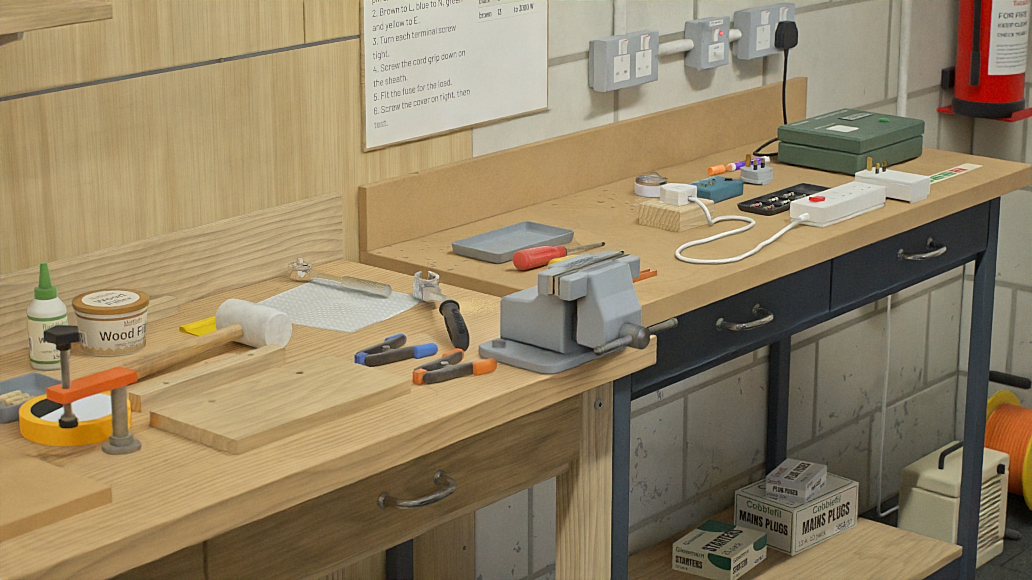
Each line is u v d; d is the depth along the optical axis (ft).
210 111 9.437
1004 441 14.370
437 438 7.991
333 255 10.123
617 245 10.420
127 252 9.135
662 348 9.840
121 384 7.534
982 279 12.262
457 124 10.701
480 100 10.803
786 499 12.676
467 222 10.837
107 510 7.077
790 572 12.372
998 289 15.118
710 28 12.051
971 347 12.409
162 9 9.112
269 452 7.613
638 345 8.415
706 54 12.067
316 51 9.875
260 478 7.364
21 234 8.759
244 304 8.809
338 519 7.842
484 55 10.763
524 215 11.010
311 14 9.800
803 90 13.061
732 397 13.199
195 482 7.327
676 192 10.709
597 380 8.711
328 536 7.817
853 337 14.226
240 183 9.657
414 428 7.879
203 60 9.346
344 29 9.984
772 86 12.788
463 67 10.656
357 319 9.200
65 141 8.847
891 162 12.079
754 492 12.807
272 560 7.610
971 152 15.087
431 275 9.525
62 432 7.659
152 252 9.244
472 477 8.406
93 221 9.040
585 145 11.475
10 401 8.063
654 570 12.404
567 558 9.125
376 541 8.030
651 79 11.706
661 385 10.006
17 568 6.610
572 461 8.983
